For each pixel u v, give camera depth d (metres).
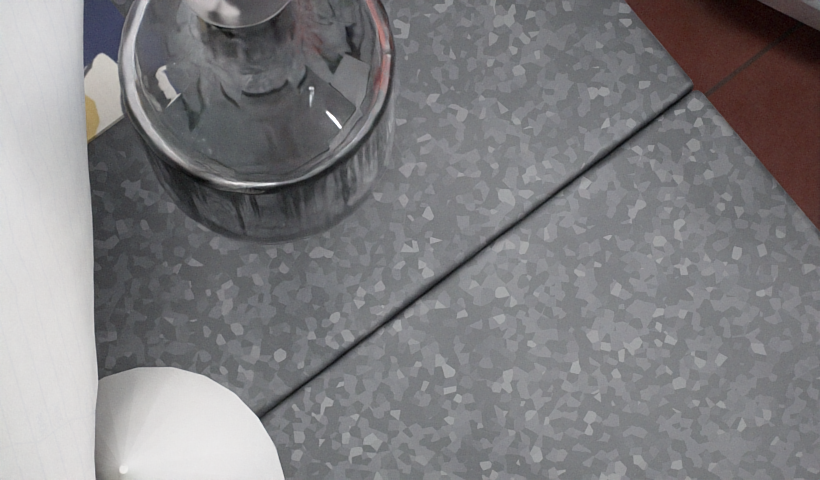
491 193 0.702
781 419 0.686
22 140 0.624
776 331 0.692
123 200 0.702
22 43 0.633
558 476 0.682
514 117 0.708
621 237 0.699
